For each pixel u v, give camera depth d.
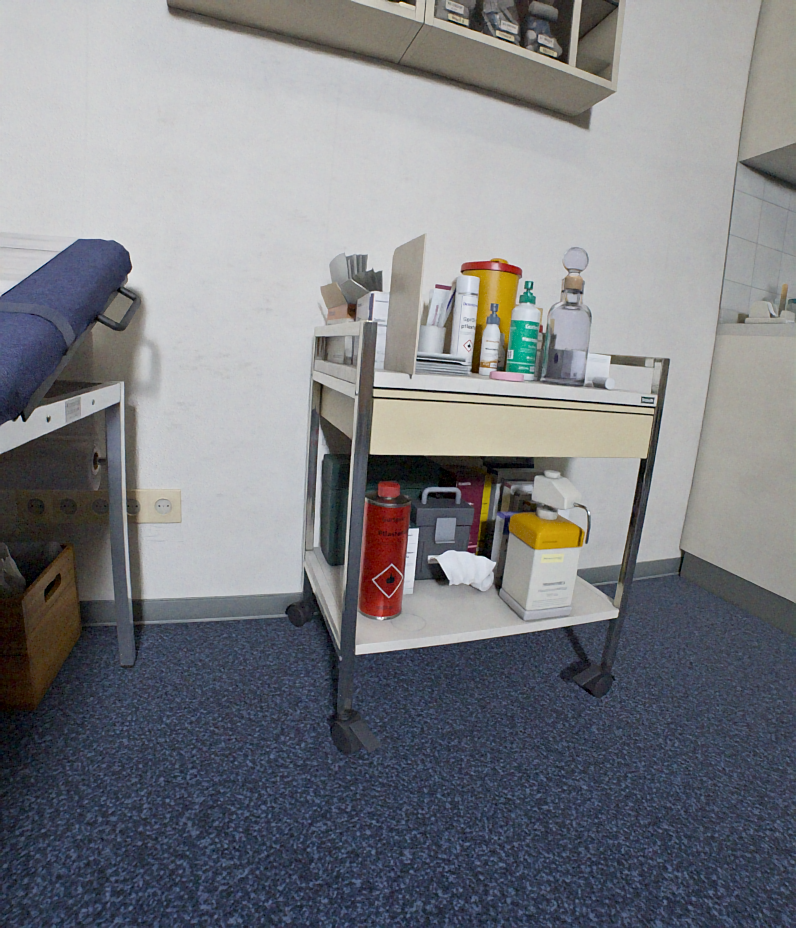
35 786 0.697
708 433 1.652
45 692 0.890
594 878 0.640
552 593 0.958
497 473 1.244
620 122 1.346
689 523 1.719
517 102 1.235
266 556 1.260
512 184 1.277
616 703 1.033
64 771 0.729
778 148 1.384
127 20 0.925
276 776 0.780
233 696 0.965
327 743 0.868
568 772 0.835
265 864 0.627
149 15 0.935
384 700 1.004
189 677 1.004
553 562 0.944
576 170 1.330
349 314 0.991
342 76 1.085
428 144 1.184
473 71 1.119
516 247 1.317
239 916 0.559
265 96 1.042
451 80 1.168
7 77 0.881
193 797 0.718
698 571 1.677
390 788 0.780
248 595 1.259
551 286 1.375
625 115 1.347
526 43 1.067
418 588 1.063
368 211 1.173
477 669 1.138
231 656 1.097
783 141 1.369
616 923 0.583
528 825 0.722
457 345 1.099
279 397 1.194
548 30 1.077
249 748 0.834
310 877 0.616
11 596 0.851
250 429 1.186
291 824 0.693
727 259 1.571
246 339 1.142
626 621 1.404
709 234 1.534
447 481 1.207
